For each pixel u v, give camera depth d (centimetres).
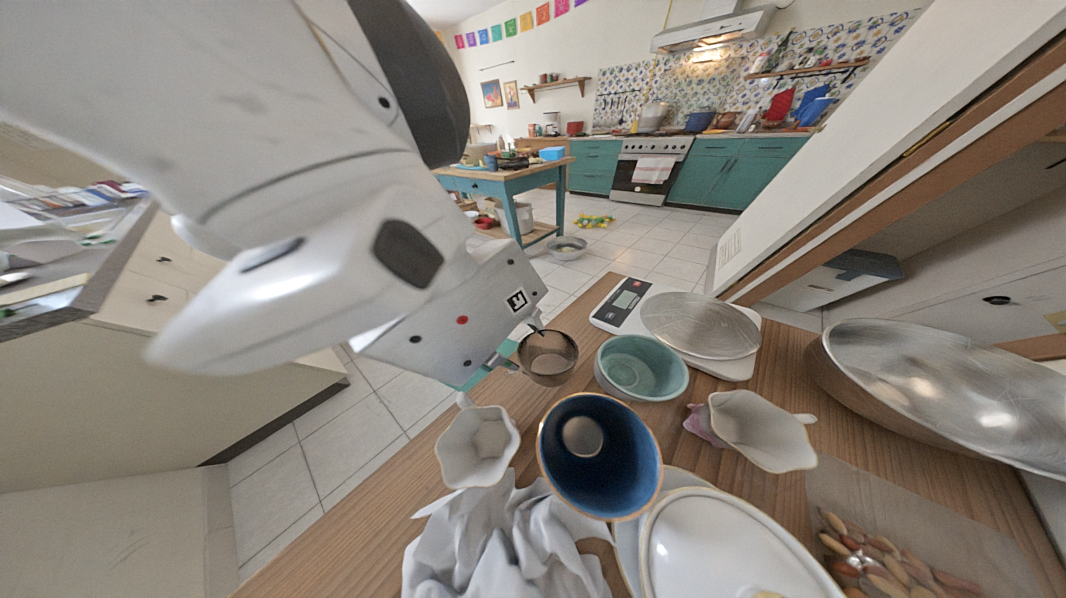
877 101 77.5
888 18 143.6
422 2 234.3
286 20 5.3
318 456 87.6
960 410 19.2
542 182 156.7
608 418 19.0
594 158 276.1
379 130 6.9
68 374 49.5
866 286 100.8
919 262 98.8
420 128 12.5
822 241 83.4
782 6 160.4
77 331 47.2
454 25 295.3
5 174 151.7
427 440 21.7
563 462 16.8
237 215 5.8
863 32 151.2
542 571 12.8
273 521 73.6
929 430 15.0
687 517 12.1
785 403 22.1
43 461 54.1
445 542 15.7
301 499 77.6
